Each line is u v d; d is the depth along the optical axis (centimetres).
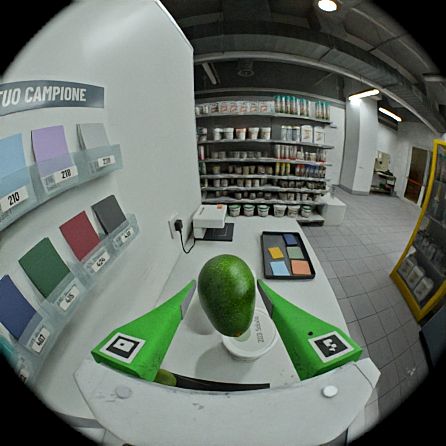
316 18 66.2
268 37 116.1
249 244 71.1
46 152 10.3
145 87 31.3
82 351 12.4
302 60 156.5
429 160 174.6
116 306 25.7
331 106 358.7
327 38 88.4
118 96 23.0
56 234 13.8
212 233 78.5
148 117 36.6
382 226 218.5
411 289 70.8
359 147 329.6
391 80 84.5
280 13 100.4
